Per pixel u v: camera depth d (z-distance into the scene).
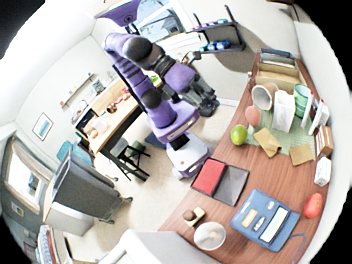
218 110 1.605
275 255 0.096
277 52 0.524
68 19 0.546
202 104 0.278
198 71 1.440
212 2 0.503
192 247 0.213
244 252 0.158
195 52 0.246
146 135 2.025
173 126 0.687
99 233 1.179
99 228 1.240
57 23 0.424
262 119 0.362
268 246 0.122
